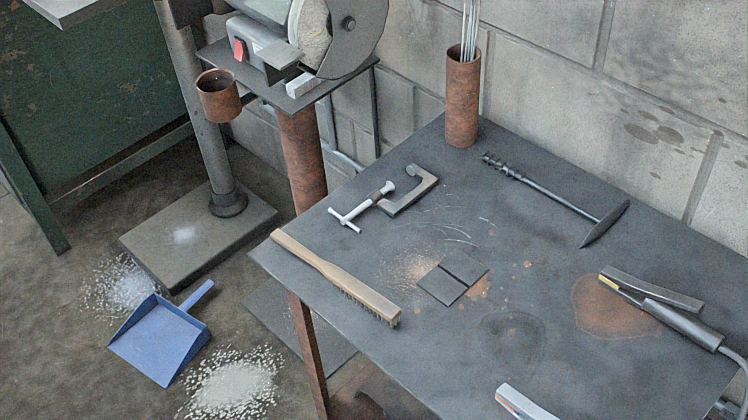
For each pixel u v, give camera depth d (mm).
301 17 1203
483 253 1217
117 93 2216
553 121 1383
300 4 1195
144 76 2256
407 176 1359
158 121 2383
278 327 2043
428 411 1560
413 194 1306
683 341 1075
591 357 1066
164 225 2302
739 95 1068
